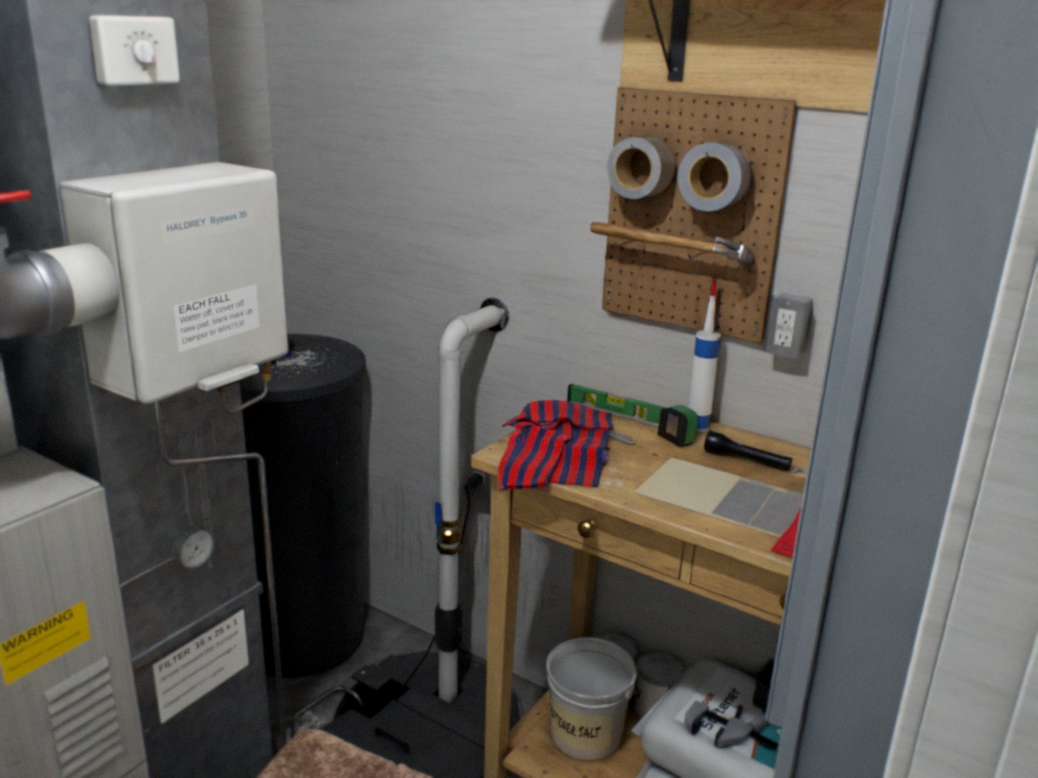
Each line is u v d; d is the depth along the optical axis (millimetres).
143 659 1559
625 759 2007
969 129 496
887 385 562
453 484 2152
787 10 1590
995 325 395
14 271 1139
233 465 1636
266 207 1383
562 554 2272
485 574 2447
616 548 1643
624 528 1619
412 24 2056
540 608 2369
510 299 2129
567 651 2080
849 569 612
